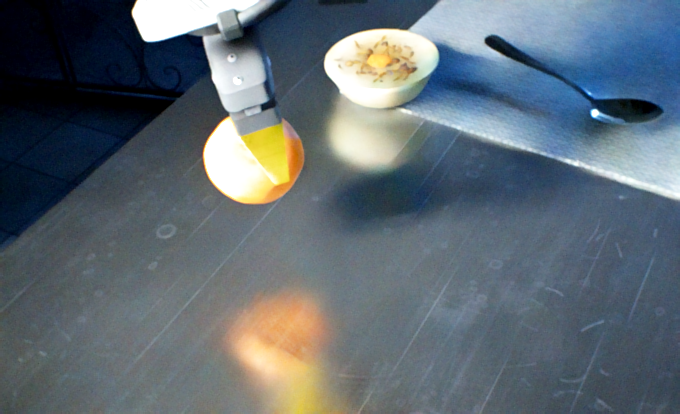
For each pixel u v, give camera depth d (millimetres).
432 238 714
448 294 666
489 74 885
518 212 730
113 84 2399
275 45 963
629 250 688
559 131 805
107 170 812
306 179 782
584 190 746
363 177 779
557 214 725
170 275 702
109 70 2373
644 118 798
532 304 652
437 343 630
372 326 647
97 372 631
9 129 2376
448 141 810
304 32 980
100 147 2284
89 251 730
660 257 680
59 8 2314
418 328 642
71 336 659
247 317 662
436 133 821
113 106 2427
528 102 843
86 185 797
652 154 771
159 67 2321
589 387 592
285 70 923
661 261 677
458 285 672
